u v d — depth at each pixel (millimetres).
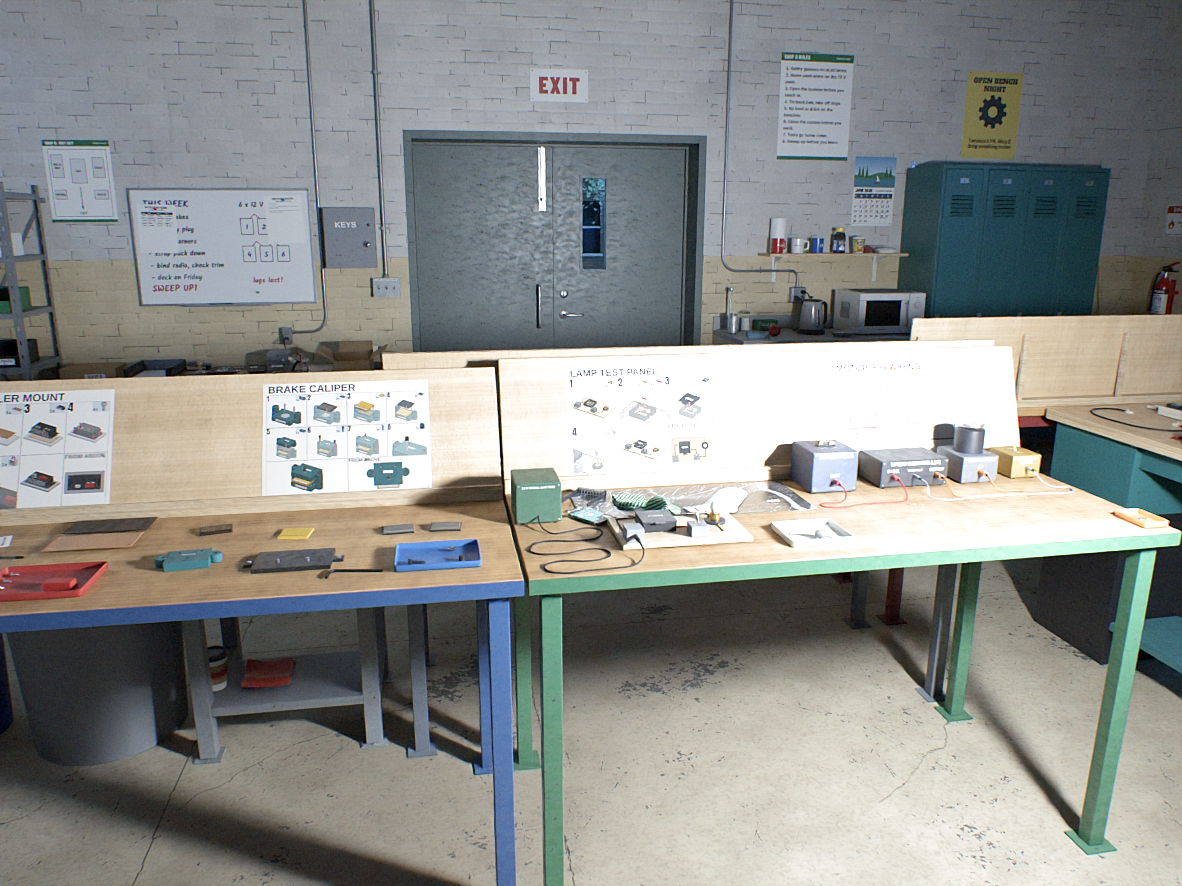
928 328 3219
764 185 5606
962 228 5446
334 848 2231
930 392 2505
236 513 2102
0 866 2149
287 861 2183
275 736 2723
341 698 2623
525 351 2384
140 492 2082
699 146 5469
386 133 5117
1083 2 5694
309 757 2616
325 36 4931
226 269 5122
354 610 3624
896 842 2254
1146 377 3475
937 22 5551
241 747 2664
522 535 1963
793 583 3906
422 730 2628
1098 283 6184
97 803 2395
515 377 2299
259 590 1662
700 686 3030
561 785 1886
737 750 2658
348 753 2638
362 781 2504
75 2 4663
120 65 4777
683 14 5257
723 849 2232
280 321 5267
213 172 4997
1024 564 4121
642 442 2345
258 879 2121
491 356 2373
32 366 4703
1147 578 2043
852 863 2180
